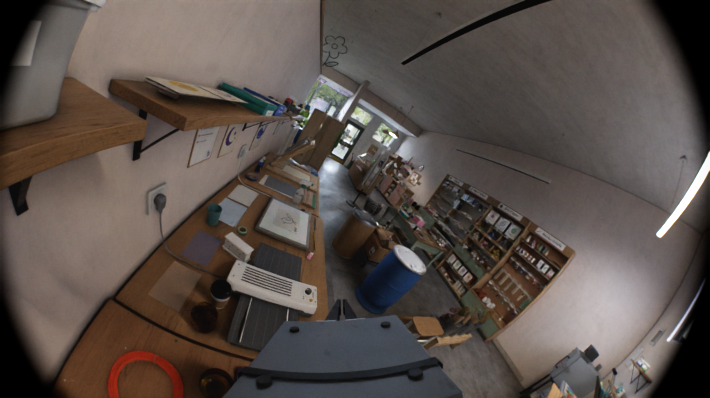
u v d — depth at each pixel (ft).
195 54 0.925
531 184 9.309
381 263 6.203
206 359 0.907
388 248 8.210
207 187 2.509
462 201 14.431
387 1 5.747
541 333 5.063
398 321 0.326
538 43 3.189
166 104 0.570
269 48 2.008
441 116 16.220
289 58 2.967
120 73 0.431
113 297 0.737
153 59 0.599
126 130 0.305
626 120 1.937
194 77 1.081
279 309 1.741
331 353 0.223
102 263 0.634
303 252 3.036
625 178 3.145
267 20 1.479
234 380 0.891
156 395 0.413
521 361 5.034
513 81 5.779
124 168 0.754
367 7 6.776
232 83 1.737
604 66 1.677
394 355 0.206
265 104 1.630
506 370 5.073
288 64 3.139
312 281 2.559
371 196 21.966
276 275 2.008
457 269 11.106
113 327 0.534
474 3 3.568
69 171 0.312
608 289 3.033
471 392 3.702
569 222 6.236
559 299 5.159
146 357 0.572
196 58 0.964
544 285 6.249
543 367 3.881
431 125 21.012
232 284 1.586
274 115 2.156
